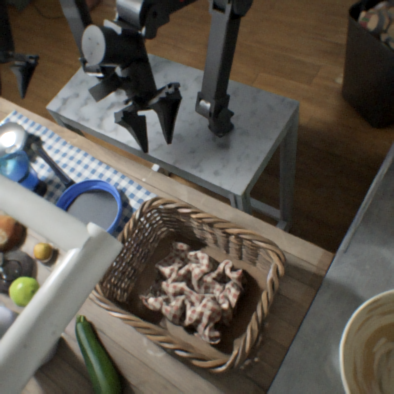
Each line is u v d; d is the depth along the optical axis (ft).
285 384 2.493
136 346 2.786
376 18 5.540
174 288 2.724
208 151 3.579
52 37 9.500
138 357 2.749
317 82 7.275
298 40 7.847
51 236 0.828
